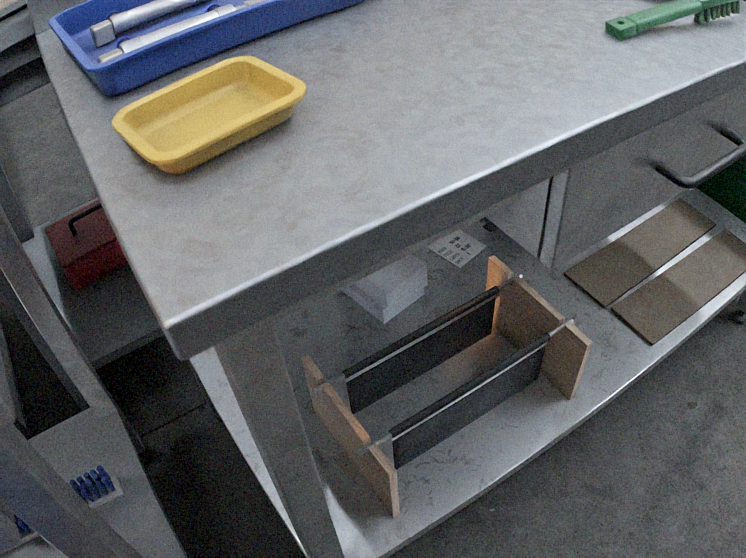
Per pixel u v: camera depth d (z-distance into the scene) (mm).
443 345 1023
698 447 1187
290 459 551
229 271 360
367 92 490
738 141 600
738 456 1159
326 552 737
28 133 2229
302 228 382
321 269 378
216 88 495
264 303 368
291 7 571
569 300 1170
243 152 442
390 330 1146
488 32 560
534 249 580
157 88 524
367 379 956
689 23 588
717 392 1273
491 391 943
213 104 488
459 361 1090
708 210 1329
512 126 447
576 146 451
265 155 437
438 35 559
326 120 464
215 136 415
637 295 1158
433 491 927
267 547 1112
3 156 2133
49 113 2322
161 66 526
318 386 899
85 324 1248
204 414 1322
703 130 588
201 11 640
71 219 1293
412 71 511
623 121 467
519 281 1005
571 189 506
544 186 525
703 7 566
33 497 392
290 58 541
